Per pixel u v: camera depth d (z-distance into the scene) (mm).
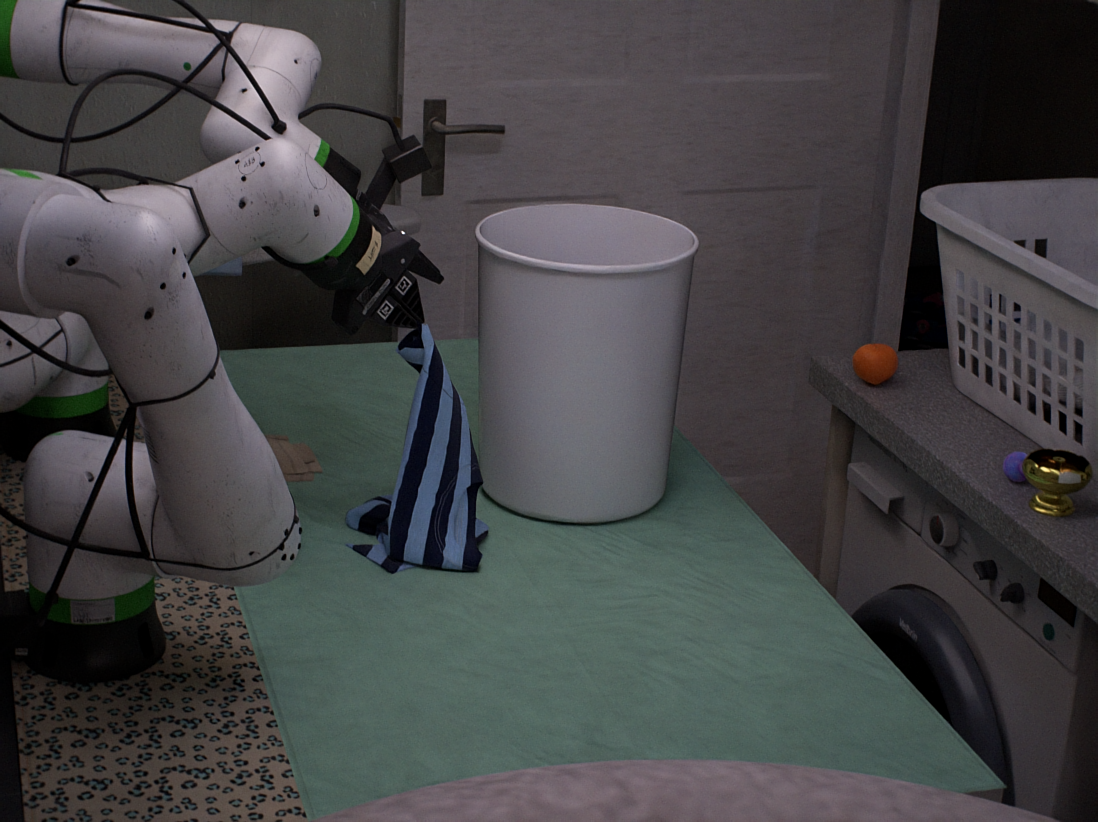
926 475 2470
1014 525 2277
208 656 2218
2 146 3445
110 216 1749
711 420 3949
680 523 2616
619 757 2060
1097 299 2263
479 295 2577
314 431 2851
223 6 3474
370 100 3614
